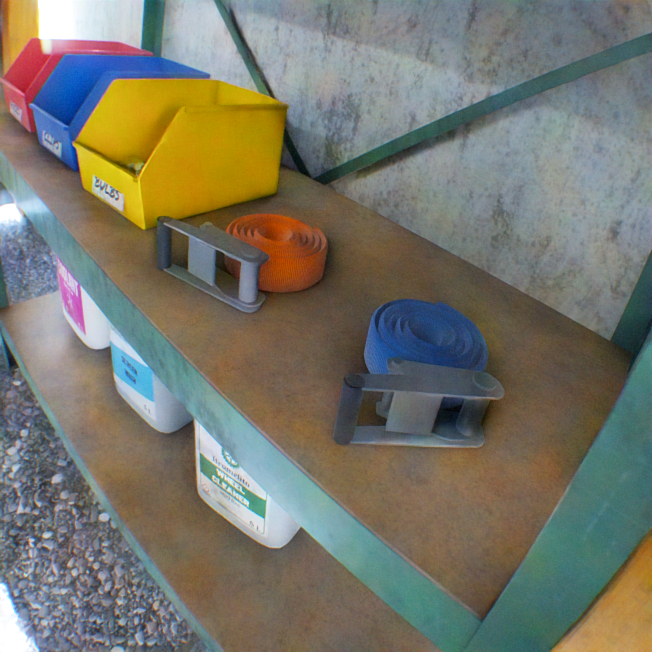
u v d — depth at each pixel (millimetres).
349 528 271
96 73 640
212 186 543
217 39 876
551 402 415
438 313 427
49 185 502
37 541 649
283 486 301
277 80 810
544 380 443
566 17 522
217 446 600
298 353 379
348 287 493
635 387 151
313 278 466
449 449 333
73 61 600
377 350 366
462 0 588
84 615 591
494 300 563
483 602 237
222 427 328
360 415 339
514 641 215
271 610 573
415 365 330
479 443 342
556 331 538
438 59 630
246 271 395
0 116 661
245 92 633
